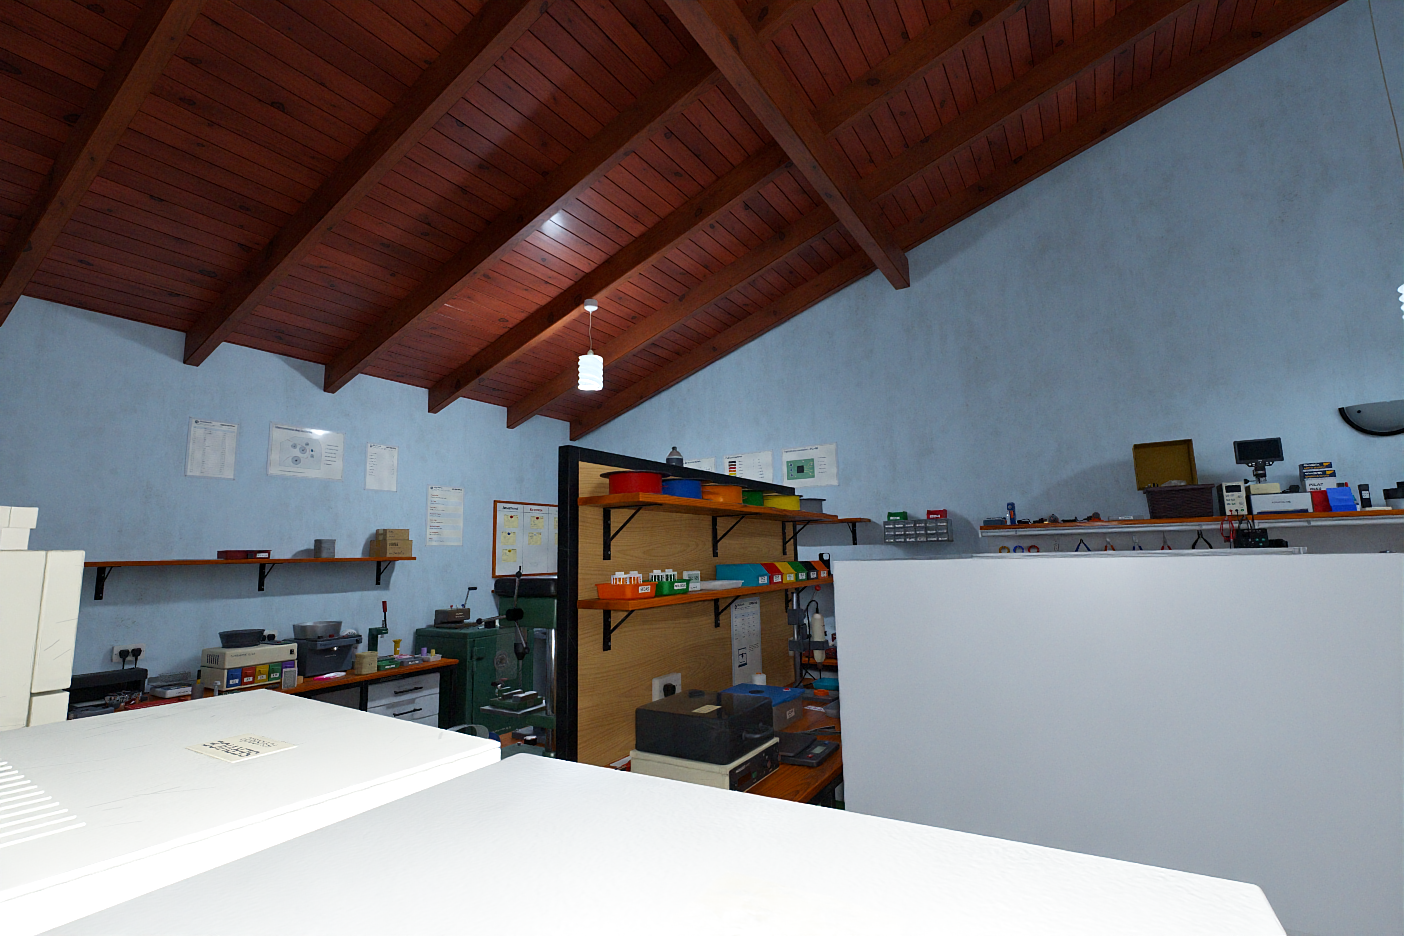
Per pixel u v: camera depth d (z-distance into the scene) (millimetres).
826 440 4620
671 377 5281
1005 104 3407
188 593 3293
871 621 1456
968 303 4203
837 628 1501
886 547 4313
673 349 5105
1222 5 3326
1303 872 1054
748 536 2545
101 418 3066
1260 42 3449
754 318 4924
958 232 4286
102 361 3089
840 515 4505
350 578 4008
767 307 4875
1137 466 3543
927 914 160
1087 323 3829
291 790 258
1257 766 1096
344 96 2455
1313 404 3259
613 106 2844
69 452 2959
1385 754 1020
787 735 1847
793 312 4759
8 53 2021
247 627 3504
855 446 4502
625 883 179
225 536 3456
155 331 3277
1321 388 3249
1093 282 3836
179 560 3095
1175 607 1177
